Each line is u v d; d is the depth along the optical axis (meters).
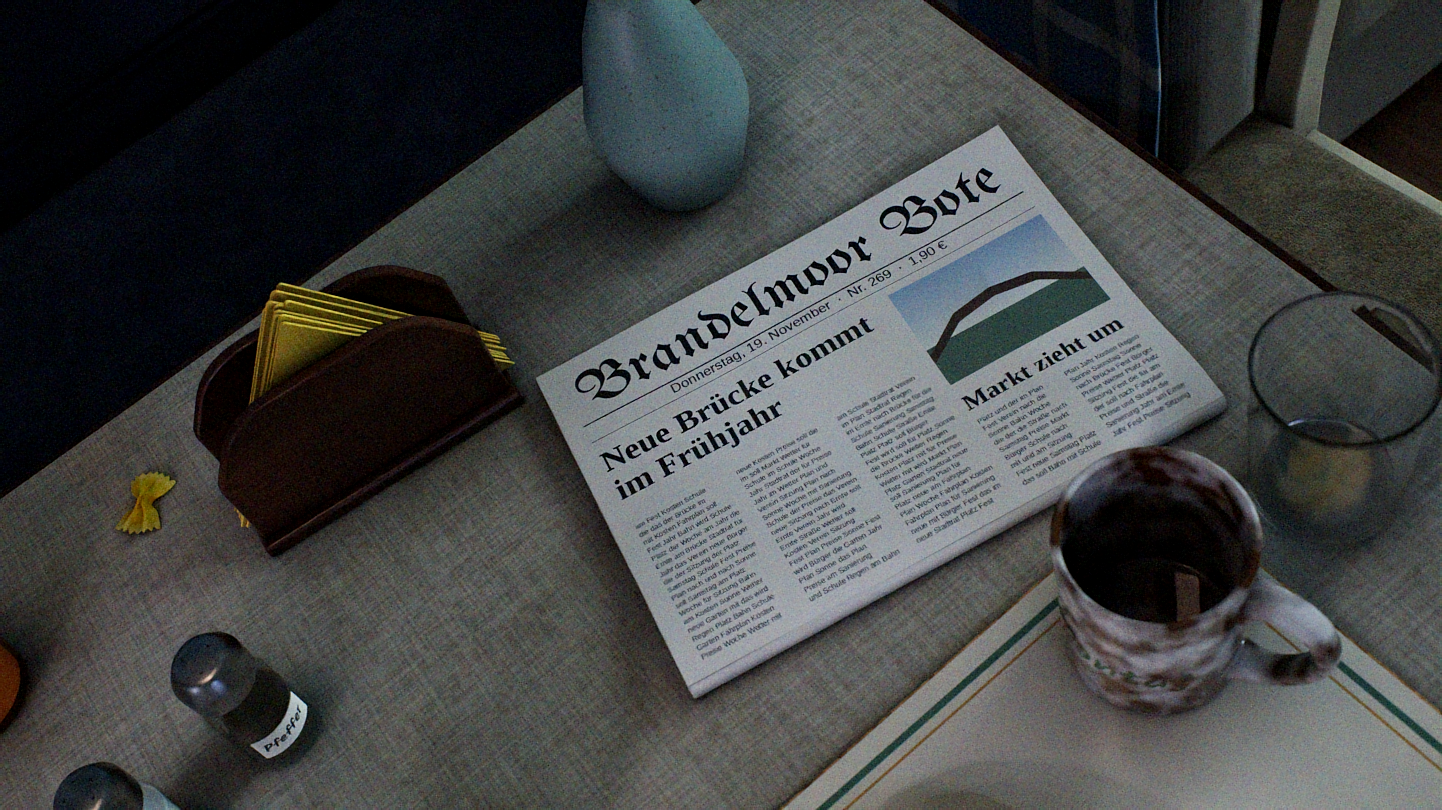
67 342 1.396
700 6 0.984
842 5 0.955
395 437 0.829
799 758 0.712
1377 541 0.702
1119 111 1.311
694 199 0.880
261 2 1.671
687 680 0.734
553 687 0.760
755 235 0.877
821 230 0.859
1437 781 0.640
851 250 0.847
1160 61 1.268
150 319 1.393
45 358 1.390
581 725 0.746
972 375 0.788
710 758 0.722
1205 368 0.767
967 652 0.716
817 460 0.783
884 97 0.908
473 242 0.924
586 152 0.941
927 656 0.724
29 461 1.331
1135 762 0.672
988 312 0.806
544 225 0.918
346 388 0.787
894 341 0.810
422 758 0.757
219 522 0.861
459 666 0.778
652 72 0.805
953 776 0.688
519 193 0.936
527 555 0.803
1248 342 0.769
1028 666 0.706
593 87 0.828
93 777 0.693
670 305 0.857
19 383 1.381
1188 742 0.671
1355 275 1.090
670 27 0.799
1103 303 0.792
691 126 0.829
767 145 0.910
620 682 0.753
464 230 0.931
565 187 0.930
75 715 0.817
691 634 0.745
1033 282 0.809
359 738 0.771
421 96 1.454
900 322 0.815
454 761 0.752
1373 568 0.696
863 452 0.779
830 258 0.847
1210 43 1.256
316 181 1.428
